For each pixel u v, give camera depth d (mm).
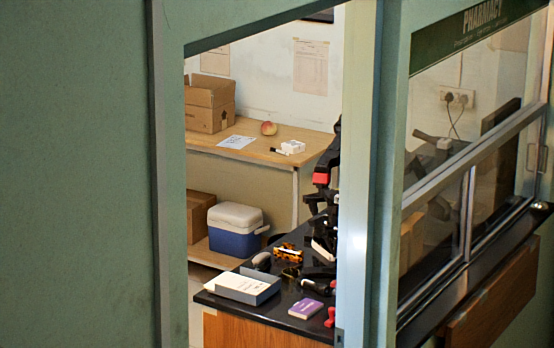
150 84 1918
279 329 3414
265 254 3771
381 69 2889
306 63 5547
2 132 1629
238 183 6029
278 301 3532
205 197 5936
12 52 1618
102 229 1882
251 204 6015
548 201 4371
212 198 5939
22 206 1697
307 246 3958
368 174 2945
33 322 1770
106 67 1813
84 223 1837
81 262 1849
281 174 5836
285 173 5818
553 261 4590
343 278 3105
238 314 3483
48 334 1808
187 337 2187
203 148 5476
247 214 5638
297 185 5195
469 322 3548
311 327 3359
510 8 3754
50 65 1694
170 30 1950
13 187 1671
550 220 4433
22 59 1638
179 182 2062
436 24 3210
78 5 1725
